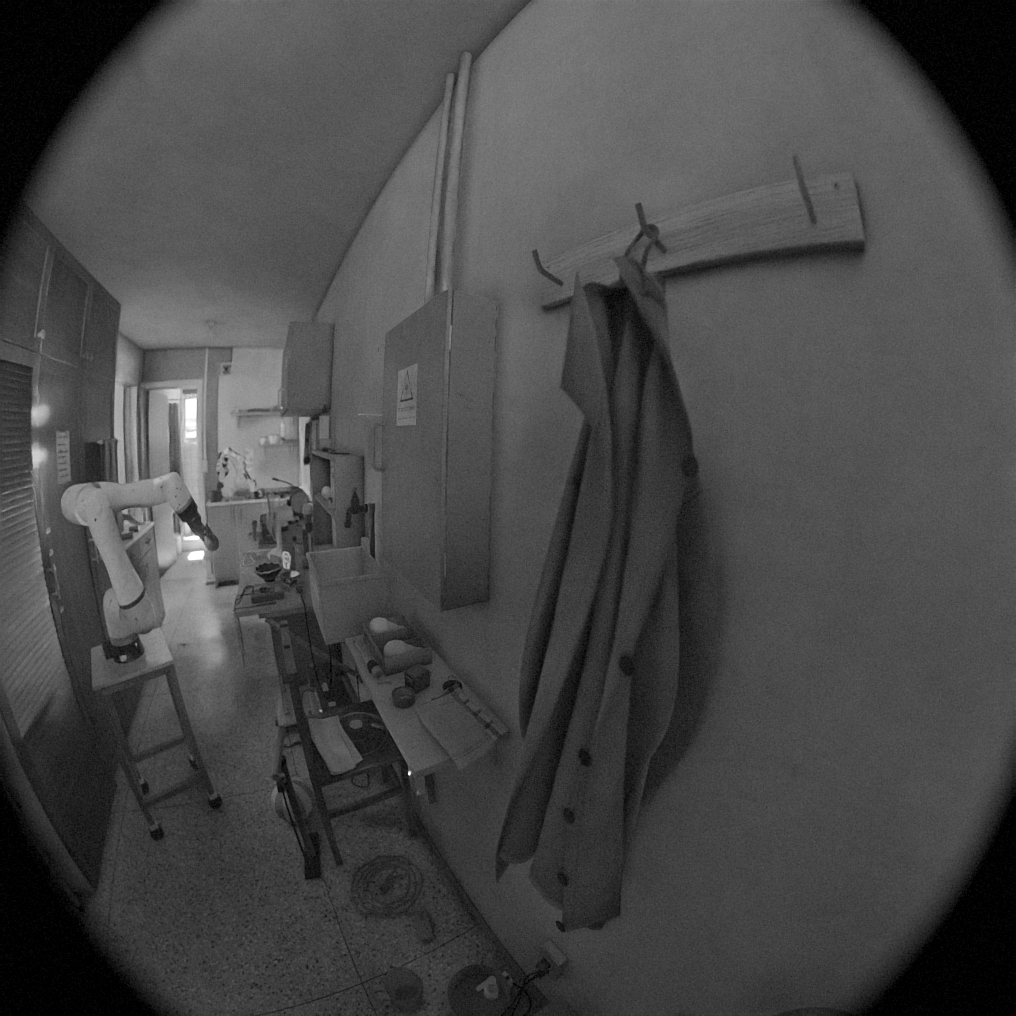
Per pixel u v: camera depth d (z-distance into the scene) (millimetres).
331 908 924
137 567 1937
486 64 645
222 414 3539
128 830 811
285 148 916
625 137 396
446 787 1044
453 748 641
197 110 585
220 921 700
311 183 1162
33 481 690
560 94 477
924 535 193
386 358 874
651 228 342
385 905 991
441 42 612
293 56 550
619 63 371
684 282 372
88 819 637
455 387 641
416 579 775
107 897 496
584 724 343
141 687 1602
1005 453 122
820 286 249
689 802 390
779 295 285
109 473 1373
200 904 719
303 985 617
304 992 595
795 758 285
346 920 895
